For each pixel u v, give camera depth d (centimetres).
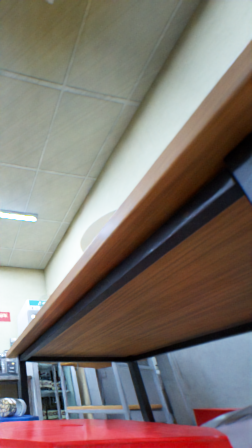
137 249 30.4
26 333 67.4
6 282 371.0
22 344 78.2
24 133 203.0
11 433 22.1
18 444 17.6
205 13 145.7
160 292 45.0
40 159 223.5
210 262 36.1
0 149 213.9
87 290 42.8
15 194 257.4
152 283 41.4
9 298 359.5
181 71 156.4
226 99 17.5
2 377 246.4
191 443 17.2
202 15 147.3
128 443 16.6
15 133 202.7
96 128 202.7
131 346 86.7
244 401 111.0
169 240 26.3
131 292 44.4
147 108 181.7
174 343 84.5
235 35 128.9
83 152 219.9
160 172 22.4
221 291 45.8
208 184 22.3
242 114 18.2
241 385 111.8
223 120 18.5
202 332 72.3
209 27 142.4
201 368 129.0
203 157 20.9
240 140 19.9
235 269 38.5
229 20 132.7
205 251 33.4
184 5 150.4
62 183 247.7
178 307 52.5
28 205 271.8
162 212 26.2
